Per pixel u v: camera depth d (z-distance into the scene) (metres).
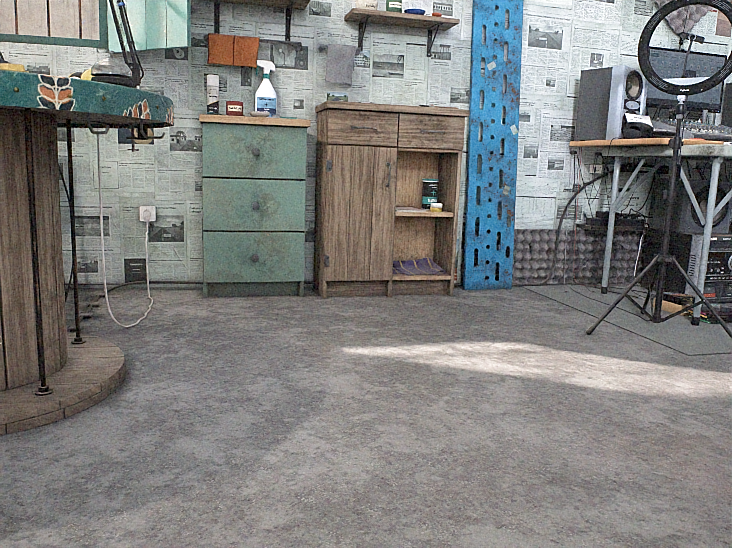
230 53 2.624
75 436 1.309
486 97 2.967
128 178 2.683
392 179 2.704
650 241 3.182
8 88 1.082
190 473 1.177
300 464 1.230
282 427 1.399
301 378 1.721
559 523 1.054
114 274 2.742
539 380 1.776
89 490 1.099
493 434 1.403
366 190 2.684
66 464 1.188
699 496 1.155
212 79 2.602
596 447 1.353
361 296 2.813
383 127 2.651
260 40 2.651
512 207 3.065
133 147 1.839
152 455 1.241
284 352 1.948
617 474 1.233
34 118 1.410
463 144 2.757
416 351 2.012
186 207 2.767
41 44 2.502
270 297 2.721
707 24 3.265
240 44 2.626
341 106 2.571
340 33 2.796
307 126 2.596
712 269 2.863
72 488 1.103
